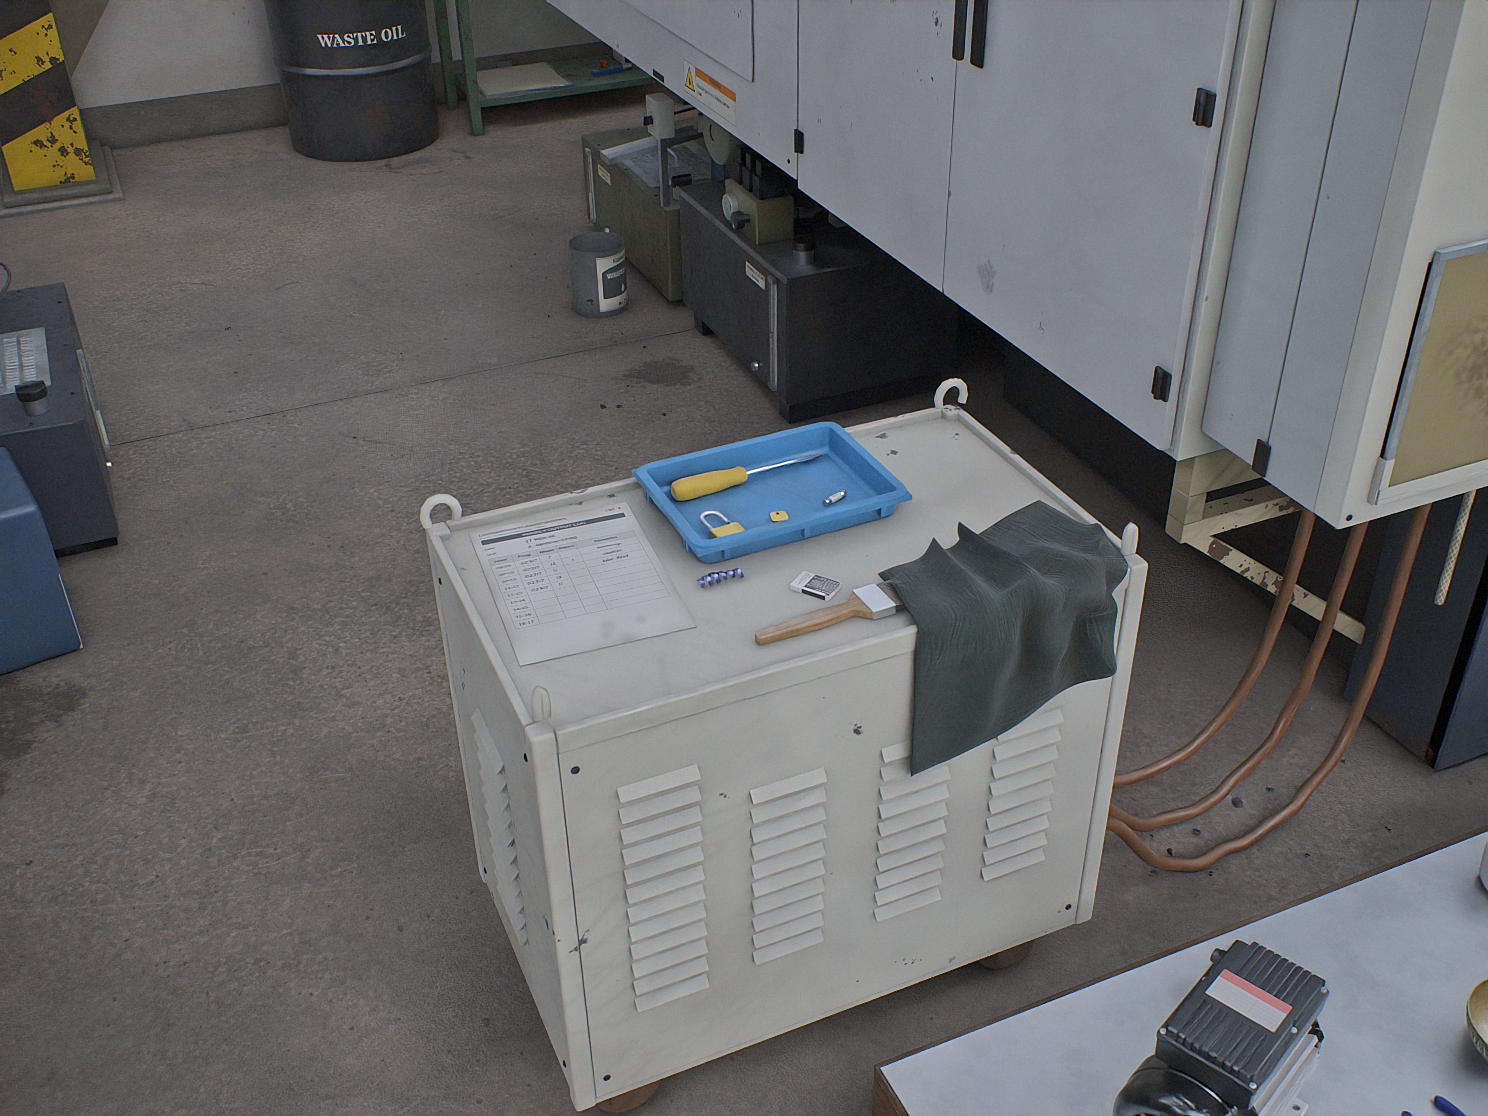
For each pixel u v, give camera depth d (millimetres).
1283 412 2020
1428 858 2277
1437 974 2092
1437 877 2244
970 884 2010
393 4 5175
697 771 1685
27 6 4760
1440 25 1642
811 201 3866
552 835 1647
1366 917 2181
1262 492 2377
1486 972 2093
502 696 1667
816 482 2011
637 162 4429
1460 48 1637
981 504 1965
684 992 1868
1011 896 2063
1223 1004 1774
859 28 2748
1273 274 1980
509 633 1741
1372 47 1735
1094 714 1934
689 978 1871
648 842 1718
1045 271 2376
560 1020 1869
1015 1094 1939
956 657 1756
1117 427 3241
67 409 3117
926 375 3800
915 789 1848
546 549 1888
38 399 3078
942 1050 1998
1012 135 2371
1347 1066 1967
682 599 1796
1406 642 2563
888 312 3616
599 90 5728
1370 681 2475
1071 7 2155
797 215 3660
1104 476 3331
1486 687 2498
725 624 1752
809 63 2970
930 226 2680
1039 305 2416
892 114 2711
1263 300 2010
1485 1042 1915
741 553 1864
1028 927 2117
